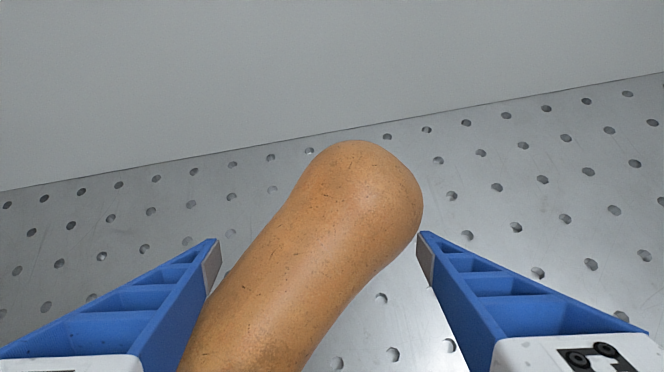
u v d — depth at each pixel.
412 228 0.142
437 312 0.327
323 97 0.409
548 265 0.338
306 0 0.310
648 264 0.327
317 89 0.397
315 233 0.131
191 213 0.419
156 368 0.090
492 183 0.393
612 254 0.336
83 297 0.377
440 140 0.433
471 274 0.112
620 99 0.434
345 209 0.132
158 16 0.305
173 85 0.367
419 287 0.341
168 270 0.121
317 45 0.350
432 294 0.348
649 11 0.368
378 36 0.350
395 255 0.144
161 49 0.331
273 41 0.340
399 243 0.140
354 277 0.133
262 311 0.122
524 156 0.406
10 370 0.078
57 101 0.365
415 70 0.393
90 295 0.379
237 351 0.118
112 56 0.330
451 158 0.417
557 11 0.353
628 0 0.354
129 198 0.442
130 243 0.407
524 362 0.077
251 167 0.446
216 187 0.435
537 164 0.399
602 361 0.076
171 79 0.360
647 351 0.079
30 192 0.468
